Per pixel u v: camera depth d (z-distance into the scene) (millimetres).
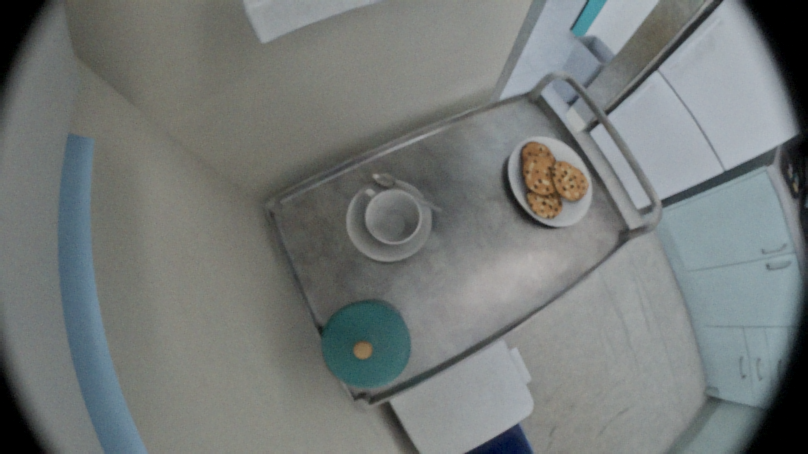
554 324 1200
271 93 328
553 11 1830
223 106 301
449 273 454
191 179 309
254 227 475
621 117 1147
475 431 584
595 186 494
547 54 1655
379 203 442
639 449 967
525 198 475
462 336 428
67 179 68
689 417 977
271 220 456
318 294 447
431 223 455
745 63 403
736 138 574
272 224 454
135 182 194
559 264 455
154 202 217
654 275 1243
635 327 1173
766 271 574
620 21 1005
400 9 290
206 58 227
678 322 1160
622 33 1042
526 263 457
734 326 785
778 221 485
